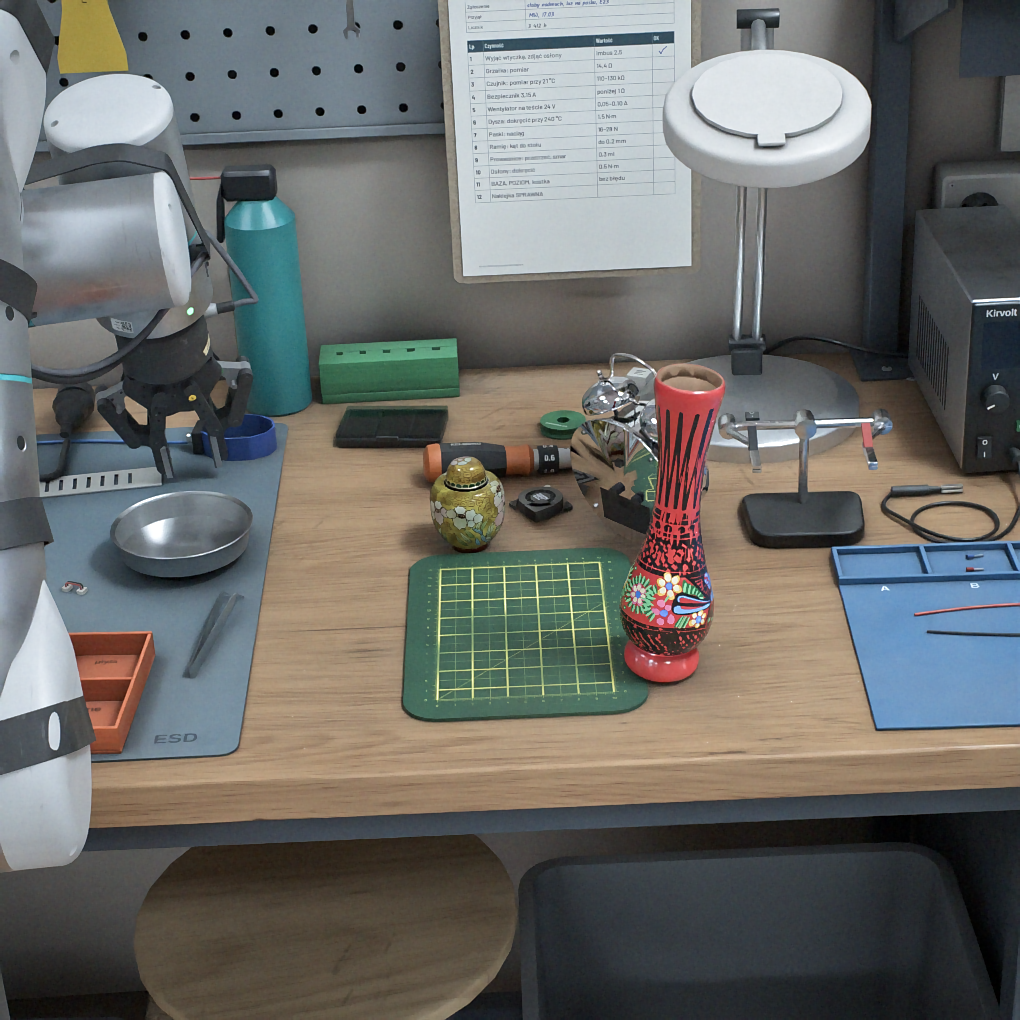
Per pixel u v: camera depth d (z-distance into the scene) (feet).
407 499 5.851
